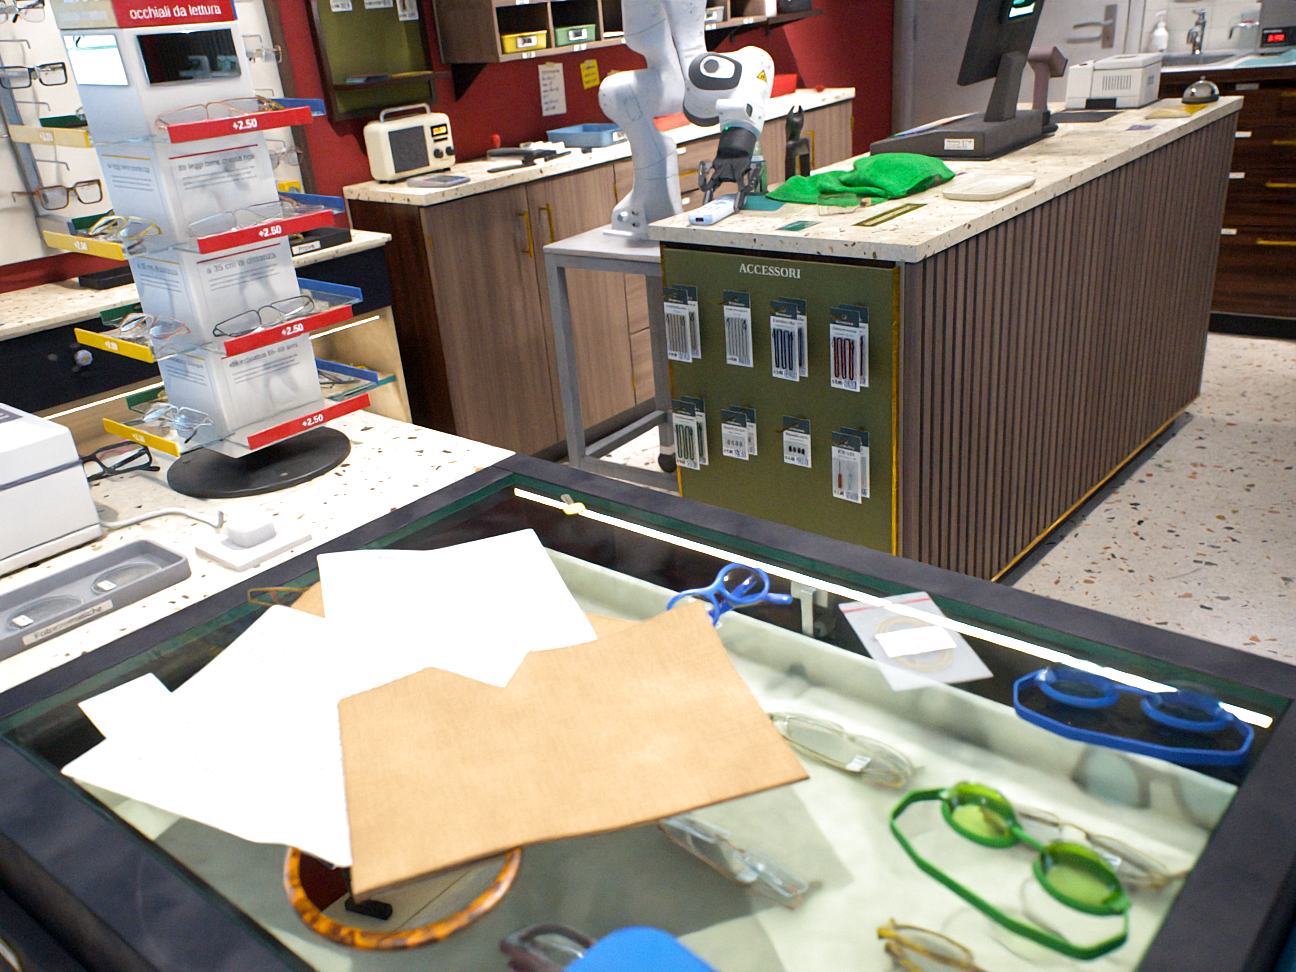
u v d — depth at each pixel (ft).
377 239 9.437
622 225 9.540
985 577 8.218
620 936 1.893
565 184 10.915
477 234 10.214
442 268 9.990
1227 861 2.220
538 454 11.682
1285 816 2.320
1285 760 2.468
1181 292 10.230
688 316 7.475
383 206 10.050
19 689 3.152
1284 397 11.829
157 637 3.340
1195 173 9.837
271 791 2.592
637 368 12.261
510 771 2.561
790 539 3.557
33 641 3.345
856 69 16.317
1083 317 8.615
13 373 7.617
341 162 10.308
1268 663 2.782
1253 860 2.219
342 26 9.993
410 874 2.288
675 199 9.330
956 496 7.570
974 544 7.999
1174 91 13.034
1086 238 8.346
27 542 3.813
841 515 7.452
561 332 9.662
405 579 3.426
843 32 15.886
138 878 2.423
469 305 10.303
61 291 8.379
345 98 10.139
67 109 8.499
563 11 11.509
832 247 6.799
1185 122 9.315
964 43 16.260
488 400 10.706
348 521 3.967
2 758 2.867
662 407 11.074
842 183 8.054
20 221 8.404
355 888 2.269
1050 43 15.538
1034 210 7.575
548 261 9.453
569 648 2.997
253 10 9.392
